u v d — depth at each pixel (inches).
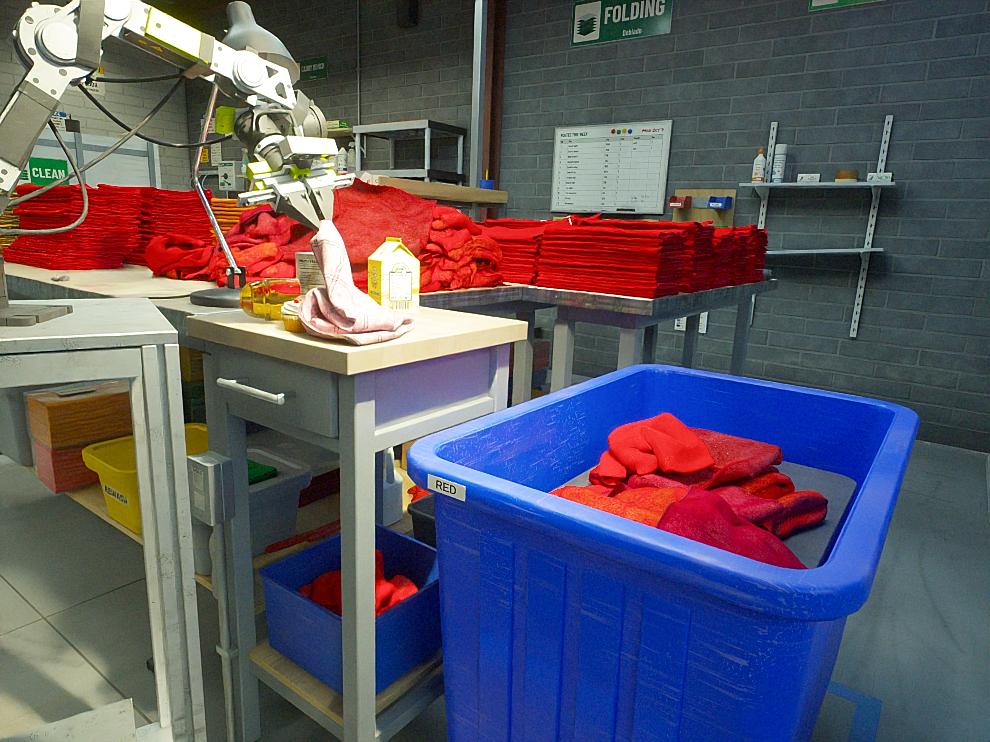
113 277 67.52
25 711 55.22
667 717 31.13
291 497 66.98
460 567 38.18
